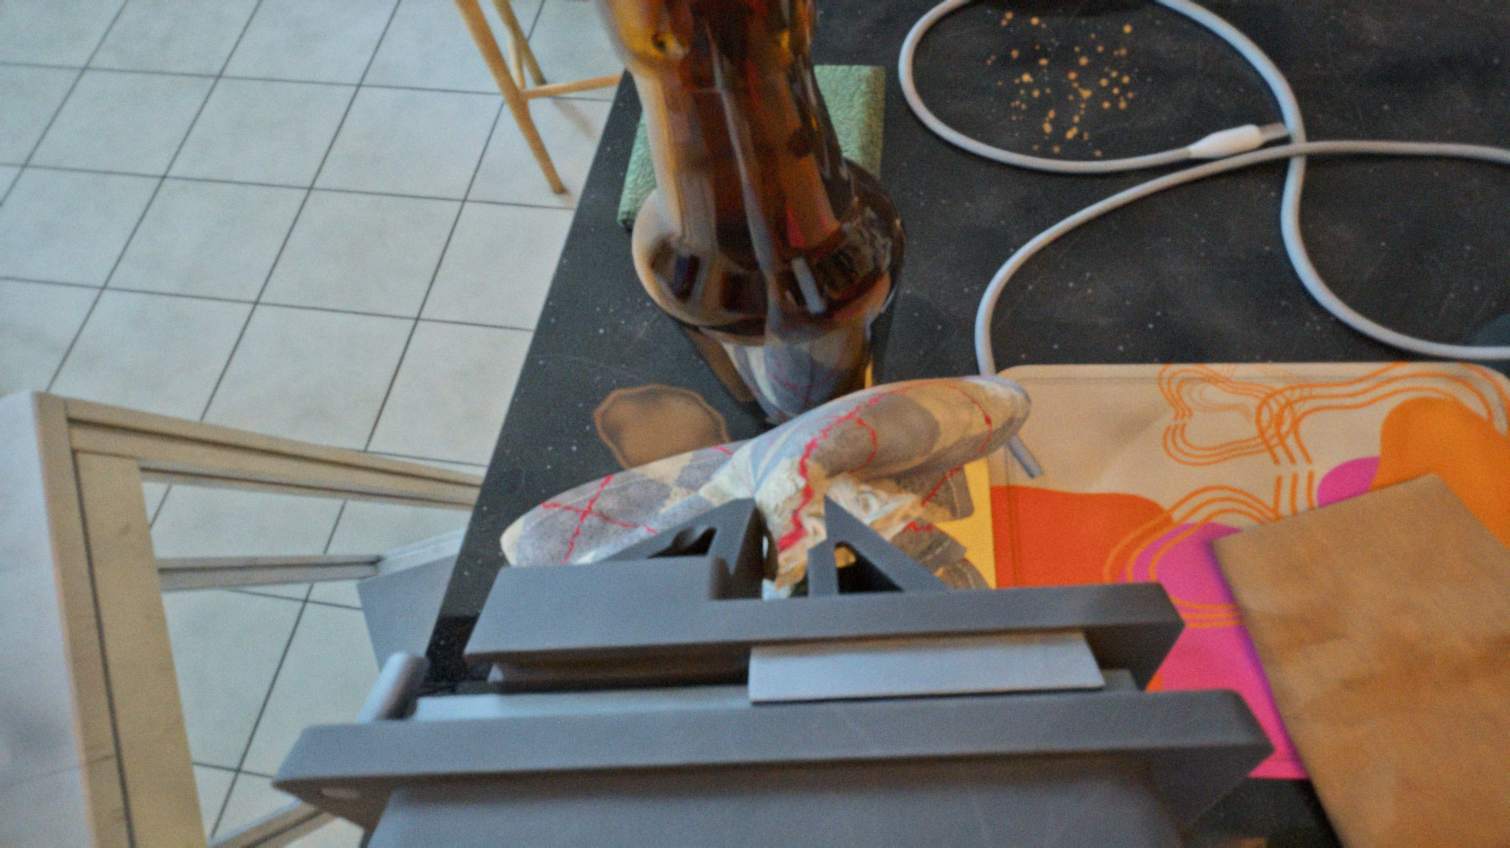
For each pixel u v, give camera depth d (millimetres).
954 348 328
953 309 335
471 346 1347
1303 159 340
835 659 87
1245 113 357
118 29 1670
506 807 76
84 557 349
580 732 79
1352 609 267
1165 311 327
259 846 700
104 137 1570
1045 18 384
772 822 73
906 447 184
